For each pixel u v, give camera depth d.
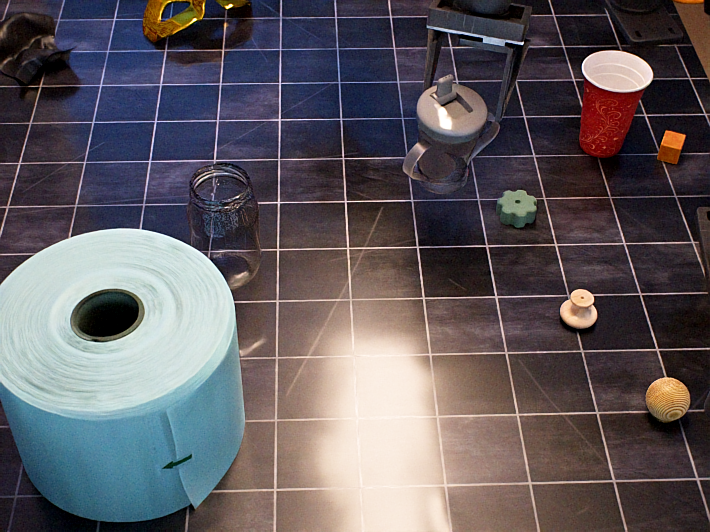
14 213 1.211
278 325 1.100
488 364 1.068
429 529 0.937
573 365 1.068
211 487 0.959
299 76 1.402
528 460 0.989
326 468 0.980
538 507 0.954
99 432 0.845
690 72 1.420
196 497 0.945
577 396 1.041
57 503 0.943
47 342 0.879
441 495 0.961
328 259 1.167
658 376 1.060
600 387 1.049
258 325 1.099
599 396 1.042
